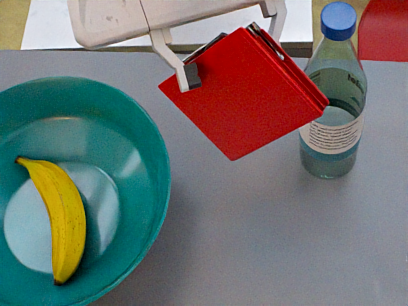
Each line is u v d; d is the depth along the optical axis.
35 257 0.806
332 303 0.748
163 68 0.913
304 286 0.760
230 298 0.764
